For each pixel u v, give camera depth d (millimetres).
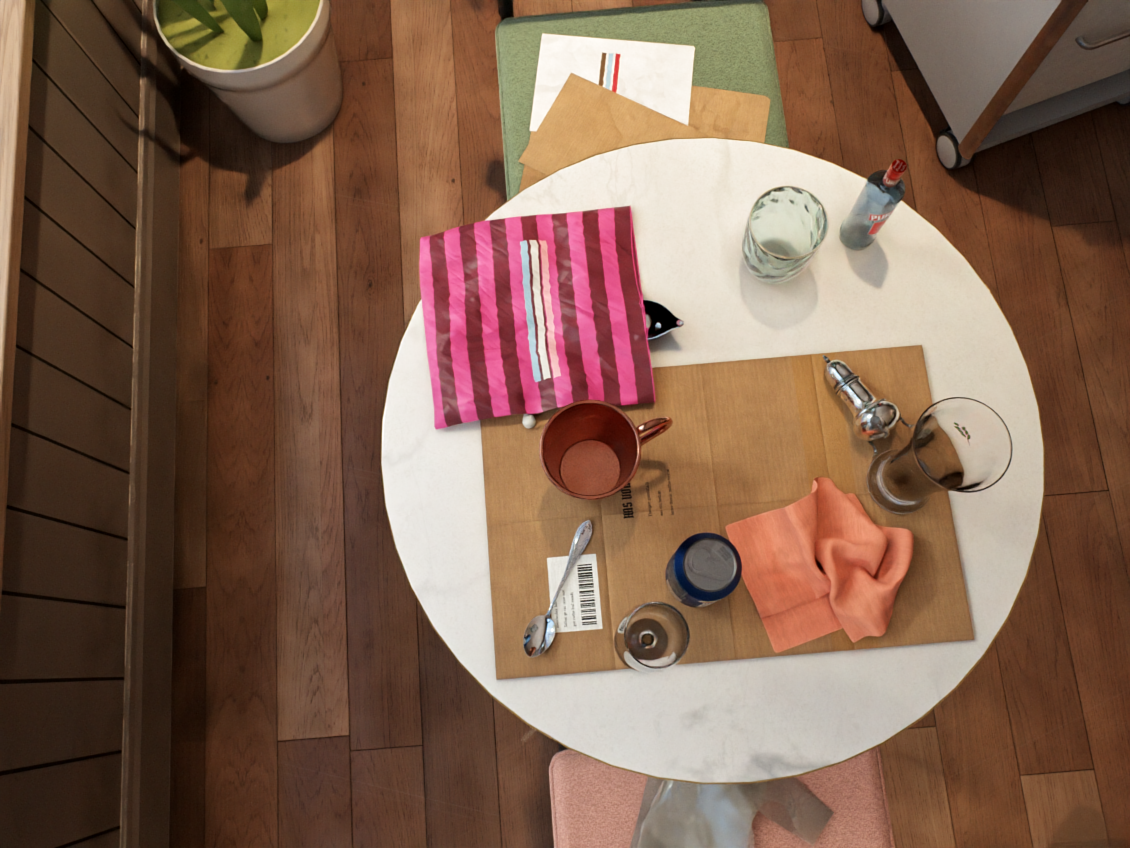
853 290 1071
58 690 1383
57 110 1522
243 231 1923
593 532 1009
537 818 1650
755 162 1110
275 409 1834
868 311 1064
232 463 1811
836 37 1996
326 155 1958
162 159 1877
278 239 1917
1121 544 1737
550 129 1444
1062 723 1667
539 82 1465
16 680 1287
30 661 1320
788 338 1059
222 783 1676
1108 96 1821
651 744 962
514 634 986
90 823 1439
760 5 1493
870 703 967
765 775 953
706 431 1032
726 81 1460
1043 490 1016
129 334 1706
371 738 1688
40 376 1406
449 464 1035
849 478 1016
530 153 1437
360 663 1719
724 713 968
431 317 1067
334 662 1720
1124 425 1788
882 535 969
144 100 1835
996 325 1057
